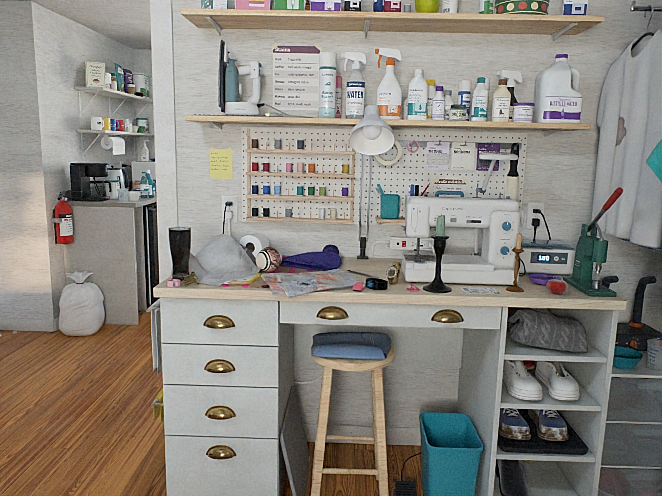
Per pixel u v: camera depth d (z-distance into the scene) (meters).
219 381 1.855
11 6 3.546
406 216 1.928
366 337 2.096
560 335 1.823
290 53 2.233
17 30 3.571
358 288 1.784
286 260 2.127
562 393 1.862
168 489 1.930
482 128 2.200
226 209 2.346
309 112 2.273
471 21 2.005
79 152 4.227
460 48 2.215
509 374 1.962
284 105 2.269
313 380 2.462
